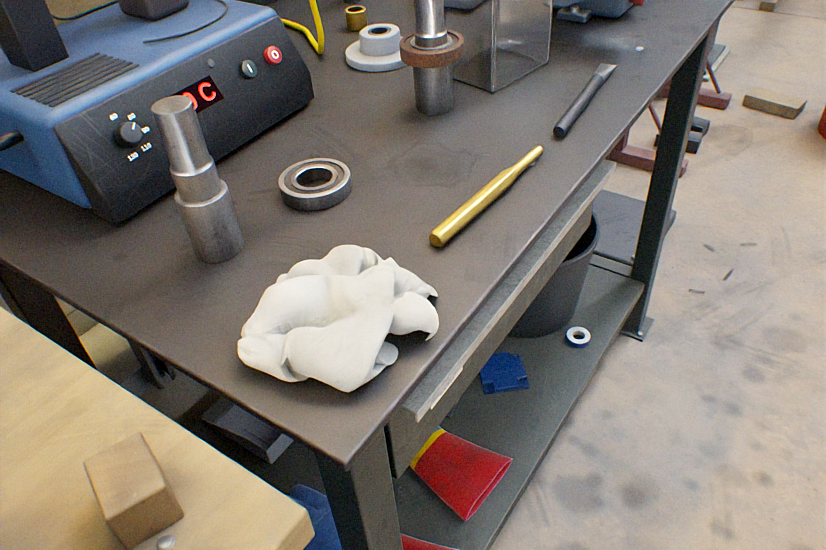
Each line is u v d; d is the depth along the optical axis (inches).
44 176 28.41
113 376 53.25
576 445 59.00
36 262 26.47
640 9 42.26
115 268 25.83
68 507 18.03
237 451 52.61
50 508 18.04
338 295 21.83
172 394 58.10
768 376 63.28
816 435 58.09
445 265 24.60
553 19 42.00
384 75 37.45
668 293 72.71
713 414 60.47
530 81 35.61
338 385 19.74
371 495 24.68
